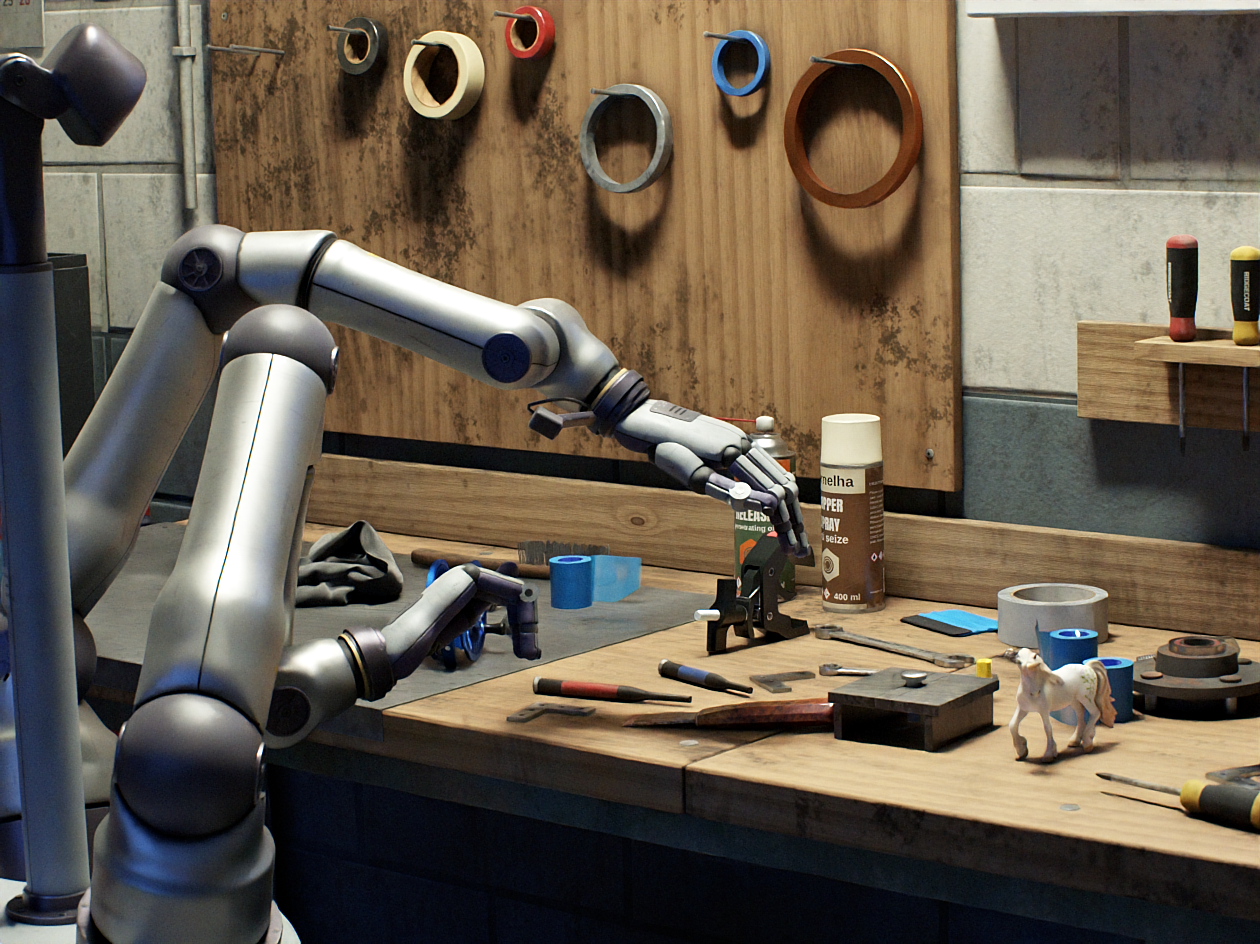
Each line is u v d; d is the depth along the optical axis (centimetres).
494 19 331.3
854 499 295.3
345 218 351.2
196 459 378.3
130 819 209.3
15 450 221.6
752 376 314.1
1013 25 289.3
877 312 302.3
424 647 237.7
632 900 339.1
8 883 237.2
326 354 229.4
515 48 326.3
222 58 361.7
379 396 351.5
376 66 341.8
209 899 208.8
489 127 334.0
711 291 316.2
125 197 380.5
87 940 213.2
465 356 243.1
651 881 336.5
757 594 283.0
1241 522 280.0
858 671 268.5
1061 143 287.4
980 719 246.6
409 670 238.1
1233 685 247.1
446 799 262.5
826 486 296.7
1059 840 215.1
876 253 301.3
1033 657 231.4
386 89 343.9
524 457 340.5
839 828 228.6
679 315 319.6
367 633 237.3
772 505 241.6
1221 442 280.3
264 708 212.0
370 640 236.8
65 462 247.5
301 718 234.0
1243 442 272.4
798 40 304.0
